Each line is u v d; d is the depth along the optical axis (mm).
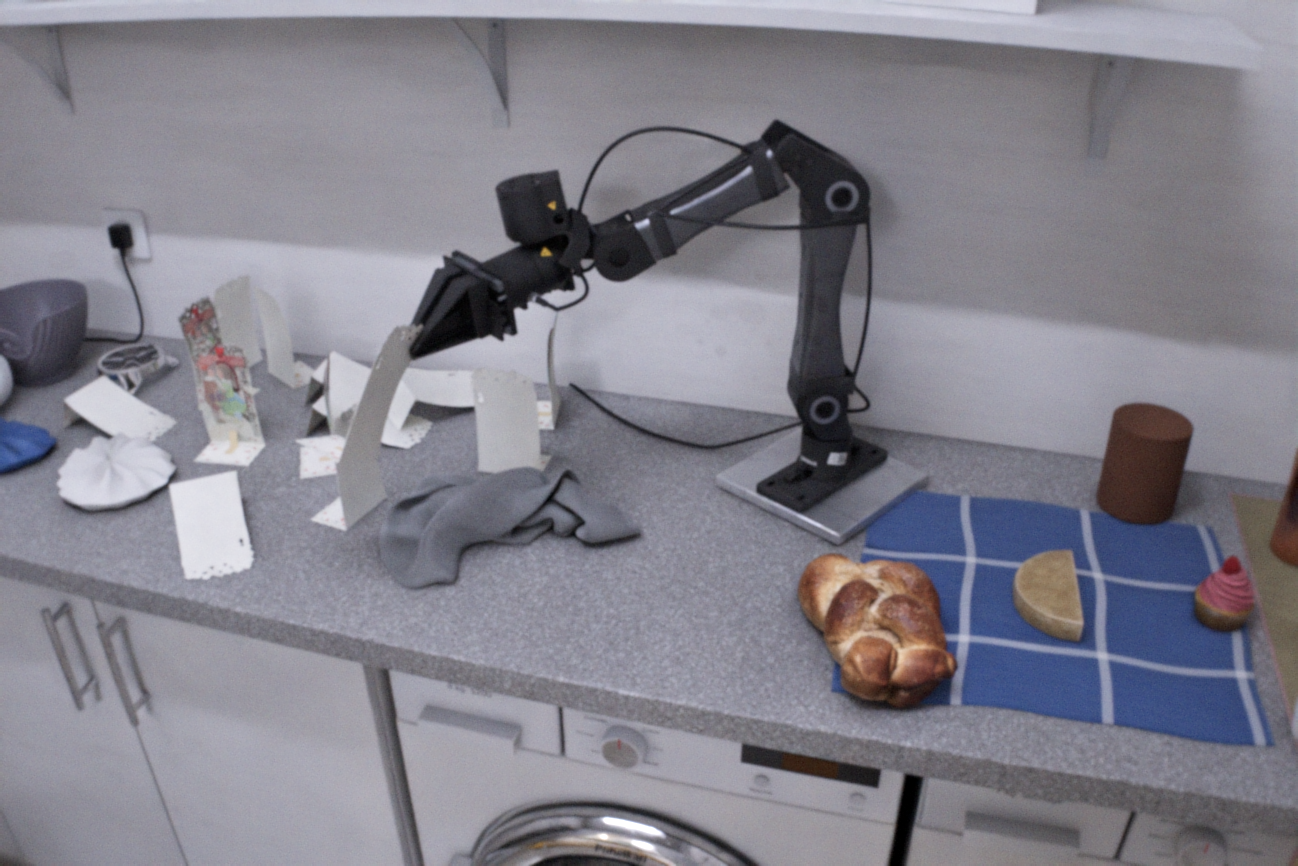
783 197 1452
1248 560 1285
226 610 1224
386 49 1500
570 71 1446
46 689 1496
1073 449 1510
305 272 1723
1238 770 995
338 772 1379
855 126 1379
